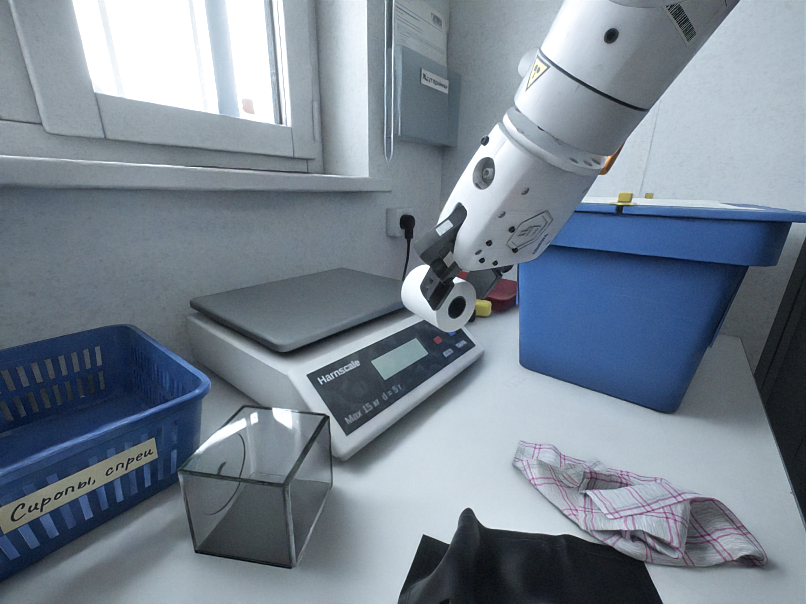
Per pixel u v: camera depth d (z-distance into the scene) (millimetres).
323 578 246
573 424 415
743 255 336
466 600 209
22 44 449
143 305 496
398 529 282
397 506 302
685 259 362
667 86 189
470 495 315
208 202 535
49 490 241
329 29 757
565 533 283
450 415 424
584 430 405
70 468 328
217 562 254
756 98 605
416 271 378
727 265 359
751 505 314
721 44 616
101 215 441
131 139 548
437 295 326
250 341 418
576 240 418
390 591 239
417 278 369
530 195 230
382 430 371
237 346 413
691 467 355
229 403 436
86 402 418
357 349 419
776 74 586
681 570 258
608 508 283
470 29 867
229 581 243
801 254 744
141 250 481
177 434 302
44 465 229
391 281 611
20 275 398
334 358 394
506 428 404
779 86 587
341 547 267
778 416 838
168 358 363
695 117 656
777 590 248
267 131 712
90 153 530
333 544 269
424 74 787
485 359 566
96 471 260
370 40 712
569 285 458
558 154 215
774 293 646
